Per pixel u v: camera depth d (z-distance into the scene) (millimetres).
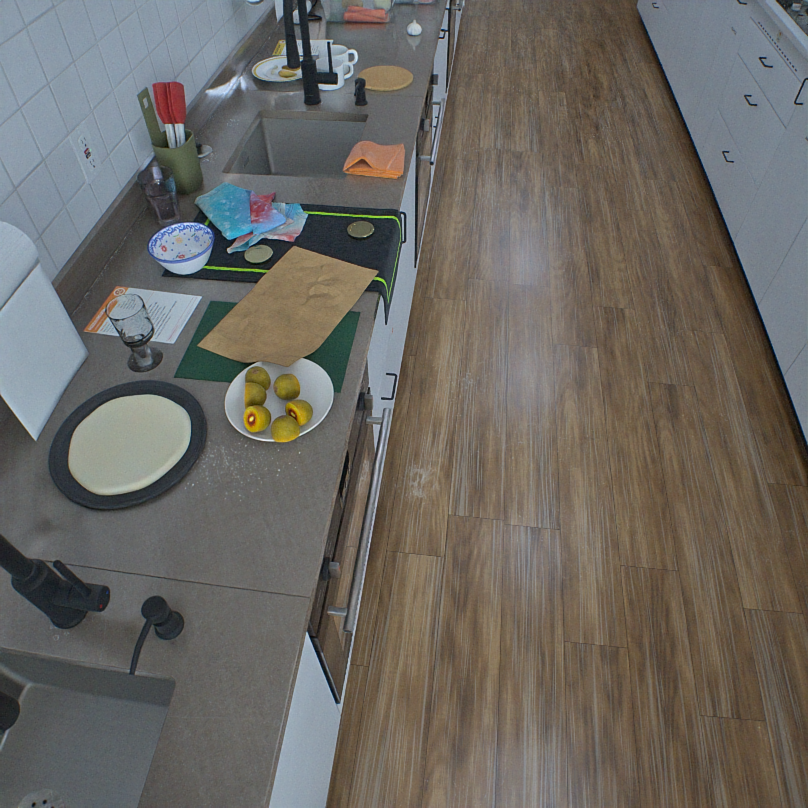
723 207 2914
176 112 1502
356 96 1895
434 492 2059
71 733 970
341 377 1169
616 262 2841
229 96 1966
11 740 960
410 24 2276
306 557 936
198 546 948
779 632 1738
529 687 1658
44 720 982
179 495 1007
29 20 1084
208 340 1234
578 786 1501
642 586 1839
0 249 947
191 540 955
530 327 2563
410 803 1483
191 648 848
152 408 1117
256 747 767
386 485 2077
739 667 1678
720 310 2628
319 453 1060
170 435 1078
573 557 1903
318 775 1256
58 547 946
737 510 2001
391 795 1494
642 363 2429
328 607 1140
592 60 4373
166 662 835
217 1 1865
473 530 1967
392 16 2436
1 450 1067
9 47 1045
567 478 2089
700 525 1968
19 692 1000
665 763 1529
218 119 1862
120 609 883
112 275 1377
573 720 1602
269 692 810
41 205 1186
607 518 1989
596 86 4081
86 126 1291
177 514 984
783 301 2285
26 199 1142
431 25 2366
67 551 942
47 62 1149
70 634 859
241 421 1093
